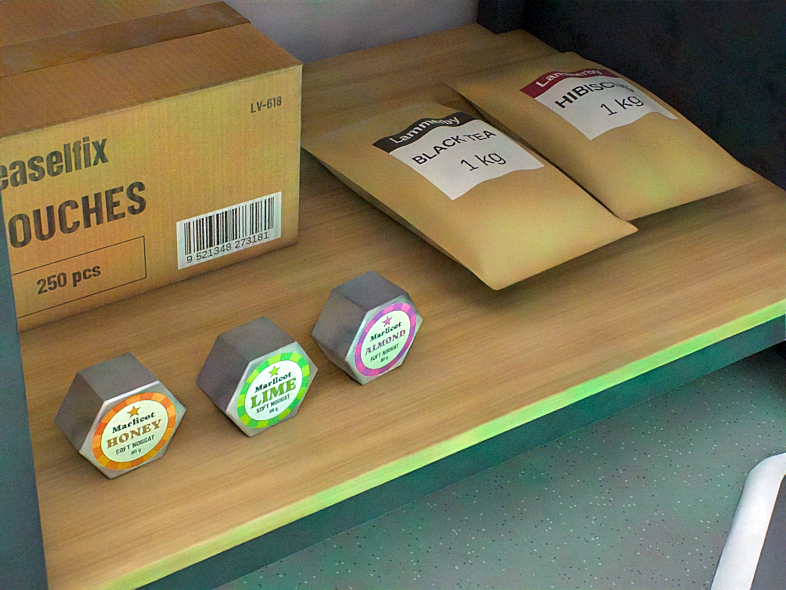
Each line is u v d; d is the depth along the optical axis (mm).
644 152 1304
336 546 1212
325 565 1194
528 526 1247
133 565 931
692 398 1410
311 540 1028
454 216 1193
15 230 1071
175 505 978
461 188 1215
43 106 1062
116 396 960
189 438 1036
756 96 1397
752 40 1381
